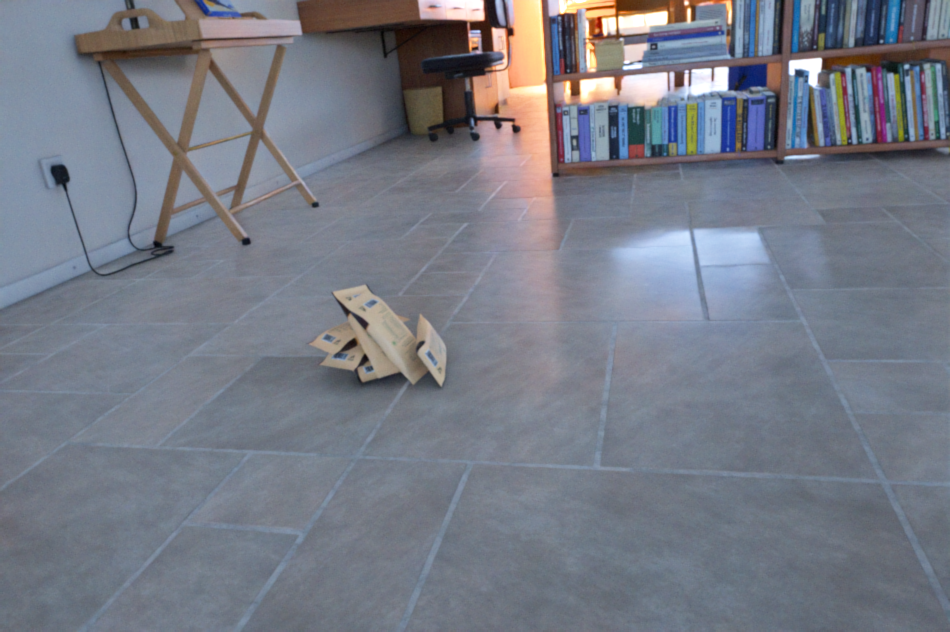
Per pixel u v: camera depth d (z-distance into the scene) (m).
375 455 0.993
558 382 1.145
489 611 0.699
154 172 2.436
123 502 0.946
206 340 1.485
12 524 0.924
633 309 1.407
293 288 1.766
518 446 0.977
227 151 2.851
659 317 1.356
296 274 1.880
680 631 0.653
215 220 2.670
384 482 0.928
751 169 2.556
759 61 2.469
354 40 4.063
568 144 2.733
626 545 0.768
